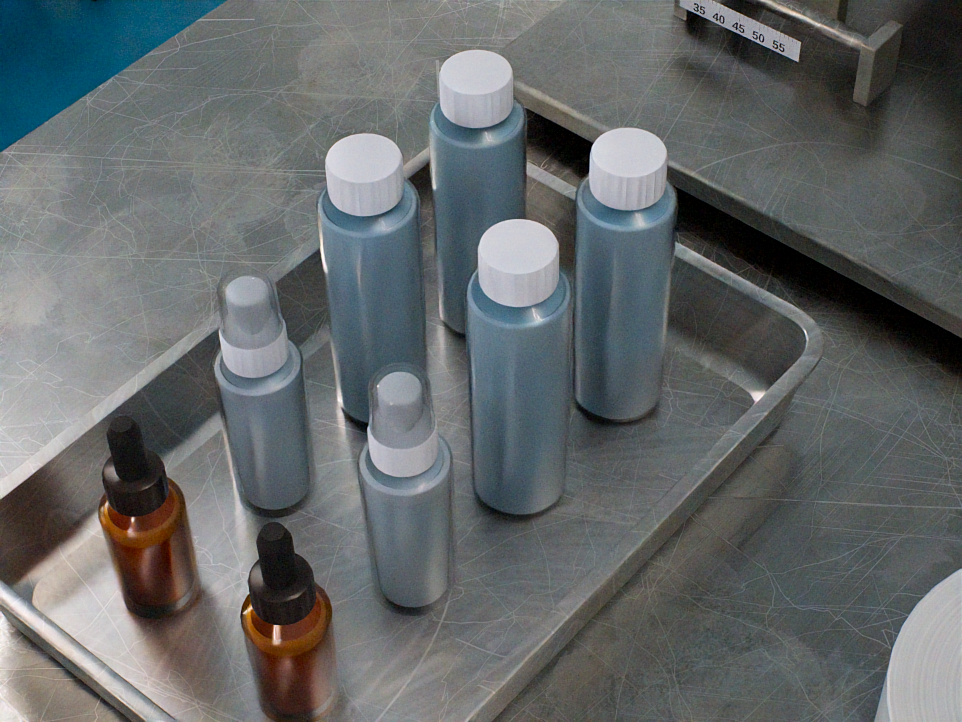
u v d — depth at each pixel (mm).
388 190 712
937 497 775
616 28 944
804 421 804
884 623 734
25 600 695
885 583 747
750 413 748
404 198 732
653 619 738
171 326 848
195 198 904
